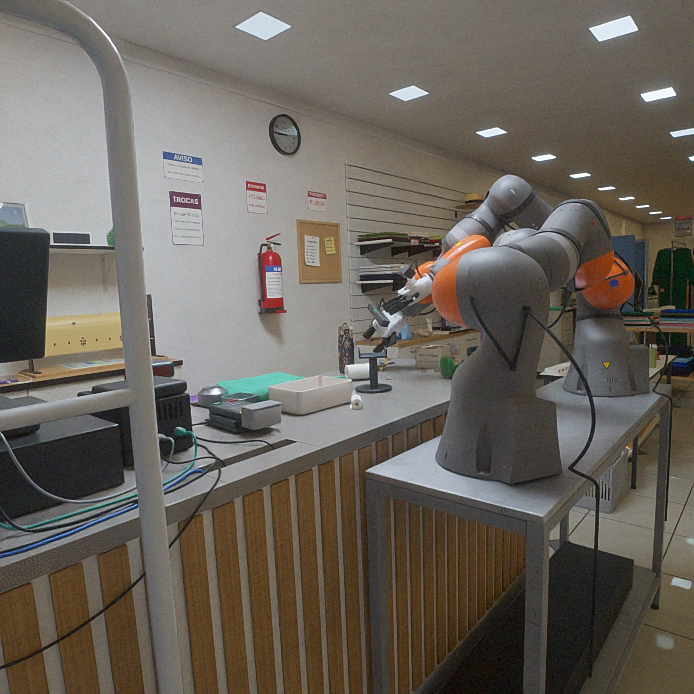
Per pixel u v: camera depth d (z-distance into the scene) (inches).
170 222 110.49
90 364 92.64
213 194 118.40
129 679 27.22
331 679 40.31
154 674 28.71
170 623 25.72
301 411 48.14
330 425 44.43
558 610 58.36
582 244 45.85
